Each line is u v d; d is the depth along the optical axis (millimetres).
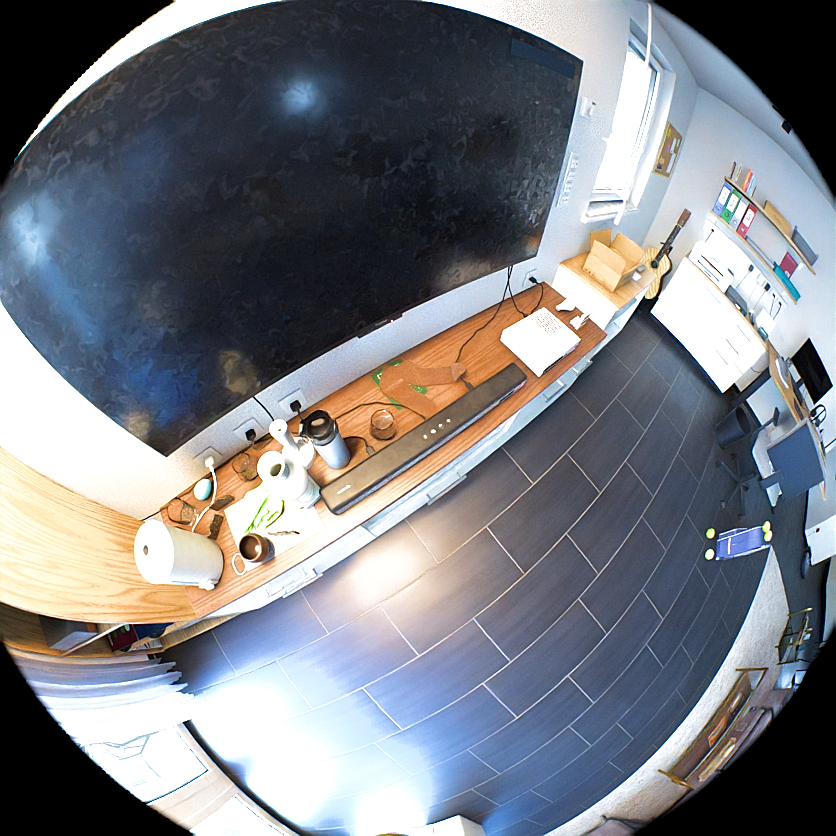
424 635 1070
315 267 551
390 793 564
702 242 1328
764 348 1073
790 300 770
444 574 1208
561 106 452
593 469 1435
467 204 641
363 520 830
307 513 832
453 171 535
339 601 1138
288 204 407
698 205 1232
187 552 577
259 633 1023
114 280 271
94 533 446
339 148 370
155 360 434
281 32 121
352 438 955
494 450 1415
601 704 782
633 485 1379
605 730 672
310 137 325
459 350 1131
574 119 576
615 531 1263
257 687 869
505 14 186
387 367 1082
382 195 502
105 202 171
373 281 680
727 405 1654
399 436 960
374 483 828
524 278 1252
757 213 704
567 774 532
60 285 181
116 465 555
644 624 984
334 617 1099
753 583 879
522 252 948
